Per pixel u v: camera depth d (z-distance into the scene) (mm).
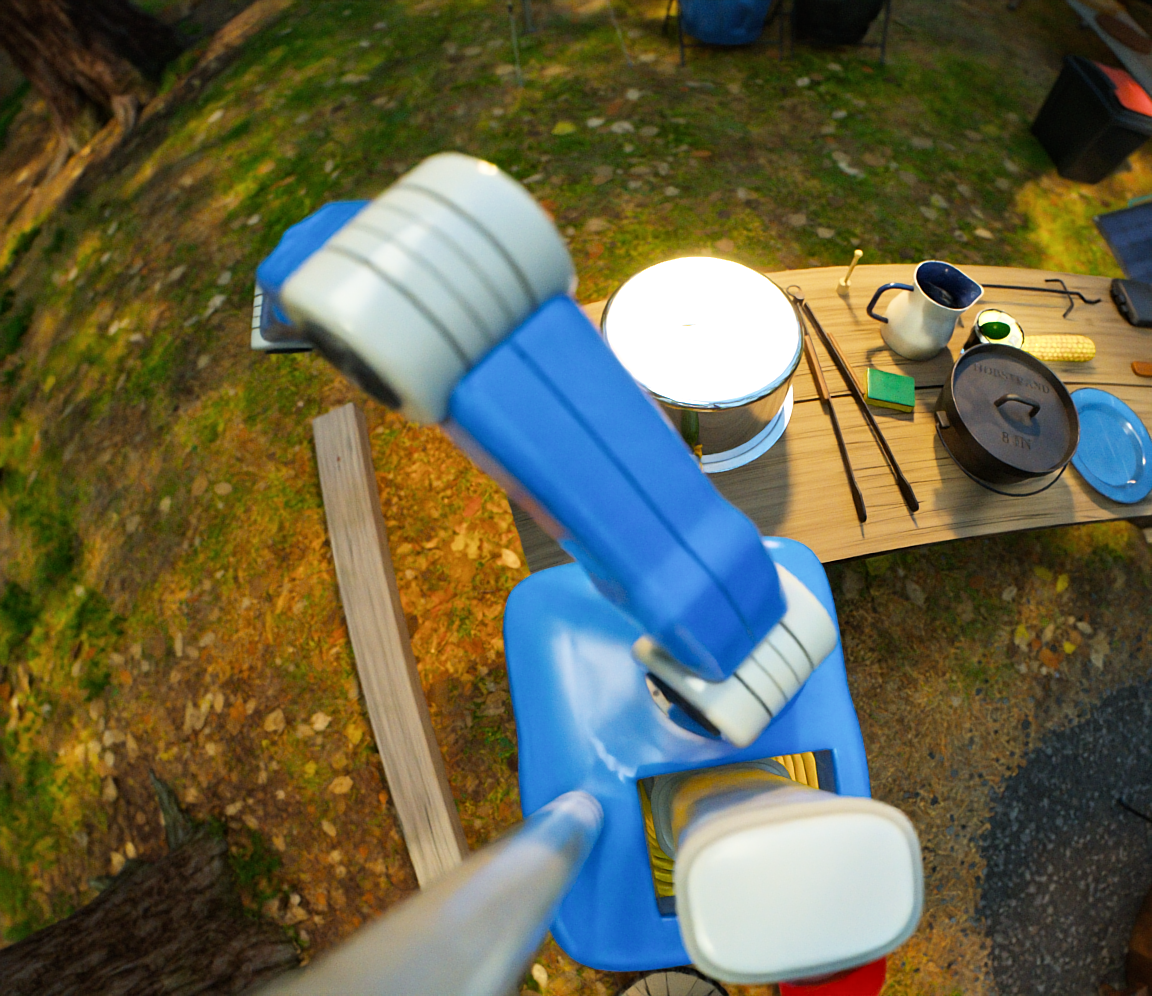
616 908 590
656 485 281
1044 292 805
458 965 162
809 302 805
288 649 1577
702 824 391
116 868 1636
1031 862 1791
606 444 254
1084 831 1786
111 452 1398
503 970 190
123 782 1596
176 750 1594
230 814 1639
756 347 659
